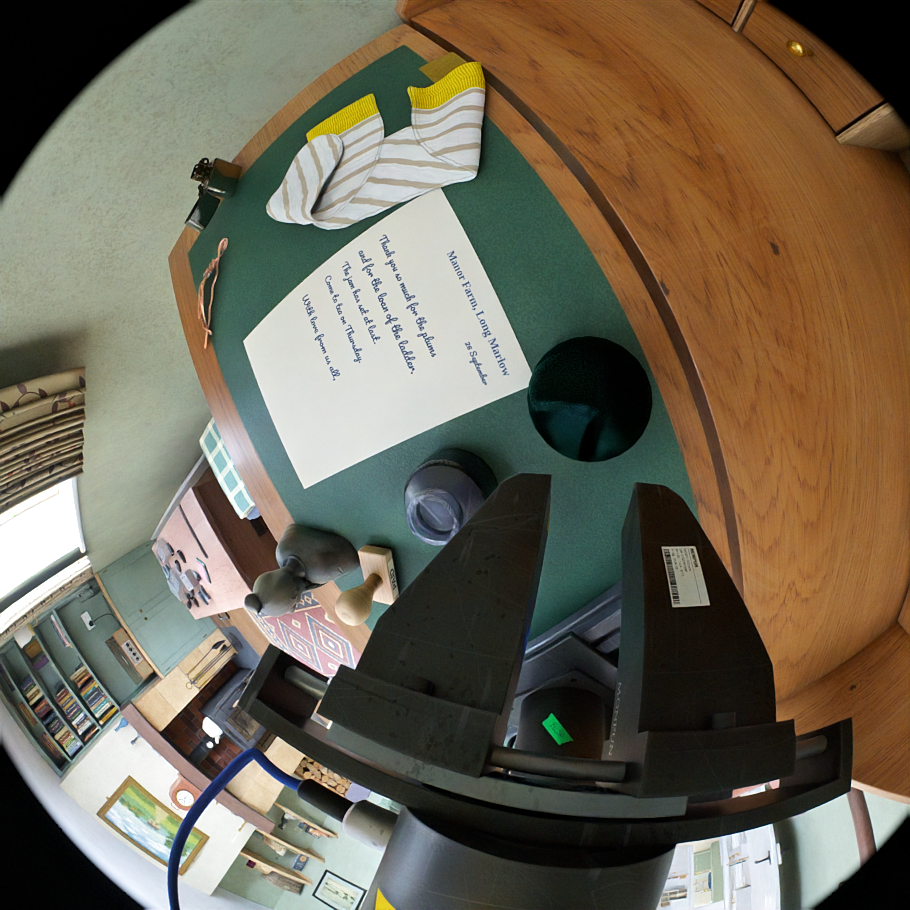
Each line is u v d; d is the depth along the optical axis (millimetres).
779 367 141
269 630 1735
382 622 70
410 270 177
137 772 650
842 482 144
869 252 78
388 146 145
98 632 1158
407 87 123
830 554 161
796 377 138
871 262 80
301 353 214
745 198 109
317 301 197
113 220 134
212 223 192
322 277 190
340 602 203
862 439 129
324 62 130
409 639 66
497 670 58
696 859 3259
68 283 132
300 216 162
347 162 152
